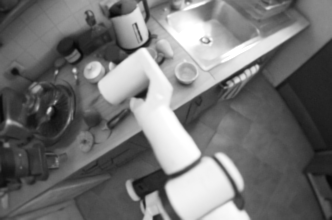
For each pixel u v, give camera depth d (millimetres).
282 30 699
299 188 1202
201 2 776
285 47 1103
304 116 1274
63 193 794
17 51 500
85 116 520
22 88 680
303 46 915
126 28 552
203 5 794
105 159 859
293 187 1216
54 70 688
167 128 257
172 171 246
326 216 956
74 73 686
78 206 1323
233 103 1522
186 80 622
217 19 924
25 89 702
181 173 243
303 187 1198
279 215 1151
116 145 581
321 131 1104
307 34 816
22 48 510
